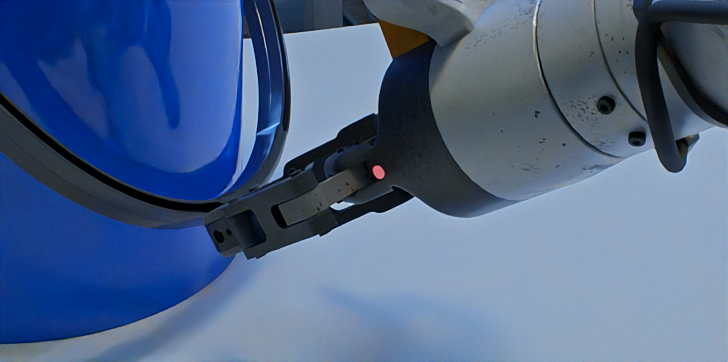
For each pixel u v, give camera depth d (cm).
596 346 62.2
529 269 69.2
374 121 53.1
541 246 71.7
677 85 40.7
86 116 58.4
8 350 62.2
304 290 67.3
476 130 46.6
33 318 62.2
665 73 41.1
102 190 55.4
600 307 65.5
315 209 49.4
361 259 70.4
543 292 67.0
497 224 74.2
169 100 60.9
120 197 56.1
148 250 63.3
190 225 62.1
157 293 64.7
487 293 66.9
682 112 42.2
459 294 66.8
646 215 75.1
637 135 43.7
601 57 42.5
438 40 48.4
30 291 61.4
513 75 45.1
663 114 40.6
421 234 73.1
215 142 65.0
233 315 65.1
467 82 46.5
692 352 61.6
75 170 54.0
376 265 69.8
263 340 62.9
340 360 61.2
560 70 43.7
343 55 101.4
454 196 49.5
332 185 50.3
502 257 70.5
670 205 76.3
